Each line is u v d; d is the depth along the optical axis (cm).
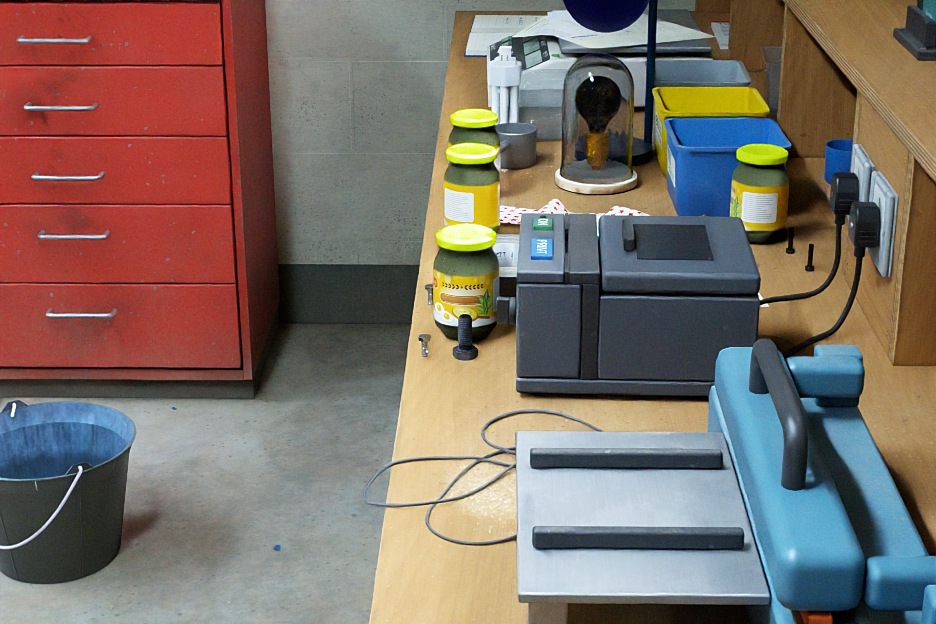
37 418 306.9
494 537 126.7
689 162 196.0
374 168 391.6
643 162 221.5
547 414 147.6
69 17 329.4
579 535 108.7
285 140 389.5
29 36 331.0
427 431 144.4
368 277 402.0
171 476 330.4
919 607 98.4
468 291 160.3
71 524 286.4
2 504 283.2
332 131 388.4
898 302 155.2
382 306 404.8
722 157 195.7
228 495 322.7
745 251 150.5
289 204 395.4
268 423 353.4
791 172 218.0
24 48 332.0
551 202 199.8
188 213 344.4
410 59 381.5
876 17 195.3
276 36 380.2
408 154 390.1
